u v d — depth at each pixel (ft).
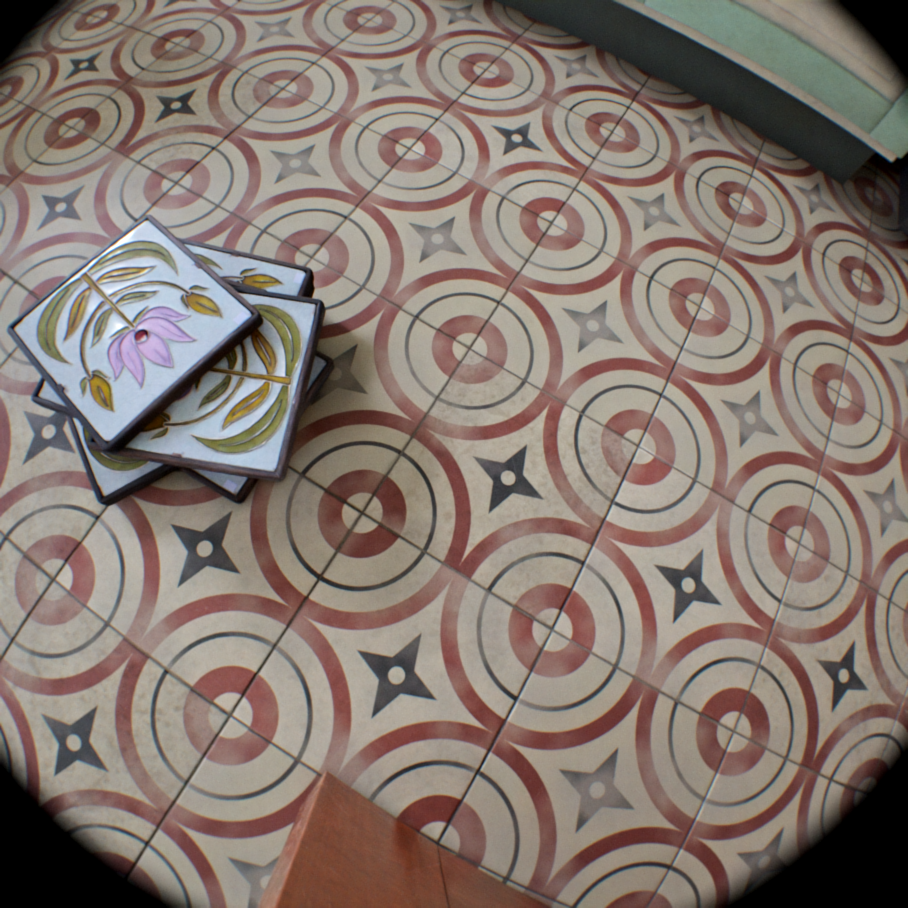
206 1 2.196
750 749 1.338
